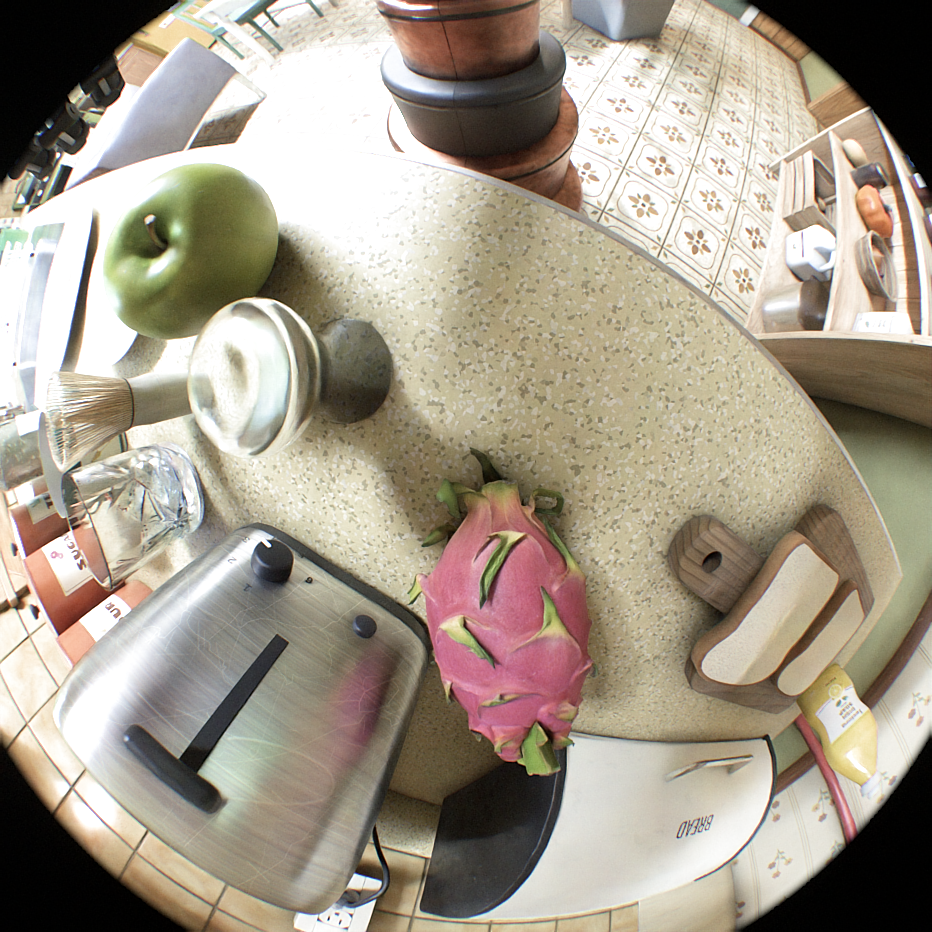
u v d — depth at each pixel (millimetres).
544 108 322
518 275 140
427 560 186
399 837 238
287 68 668
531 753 94
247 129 809
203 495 201
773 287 688
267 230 113
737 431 143
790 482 144
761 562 142
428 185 131
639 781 171
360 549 191
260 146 126
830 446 131
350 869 56
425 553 185
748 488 150
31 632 125
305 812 65
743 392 137
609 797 158
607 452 157
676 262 838
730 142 599
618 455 157
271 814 57
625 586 176
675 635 182
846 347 357
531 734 99
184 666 85
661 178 747
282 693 104
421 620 200
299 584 160
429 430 166
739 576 146
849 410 493
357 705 120
